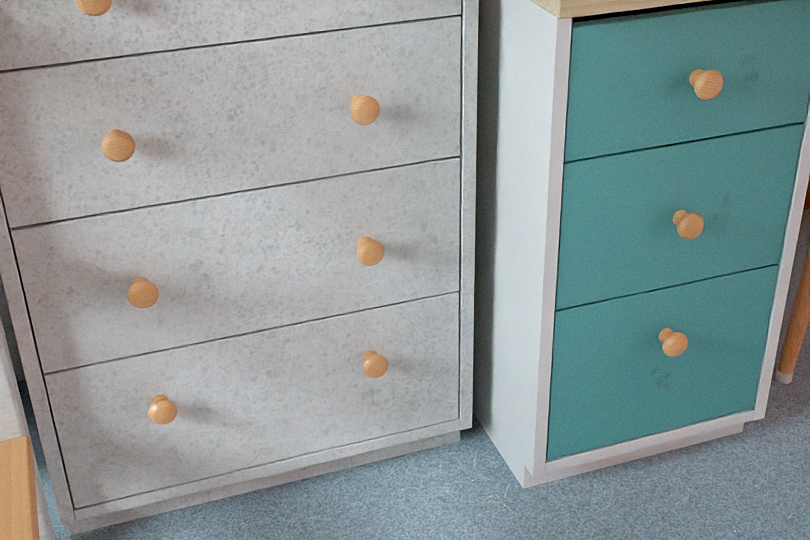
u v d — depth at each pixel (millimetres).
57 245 1184
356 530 1416
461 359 1452
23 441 1211
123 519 1433
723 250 1350
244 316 1308
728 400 1486
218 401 1354
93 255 1204
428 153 1286
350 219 1293
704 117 1241
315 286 1322
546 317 1302
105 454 1335
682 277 1348
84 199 1170
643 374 1406
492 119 1331
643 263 1315
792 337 1634
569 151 1201
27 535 1082
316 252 1299
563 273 1281
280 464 1435
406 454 1547
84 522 1414
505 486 1485
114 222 1194
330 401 1414
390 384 1434
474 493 1474
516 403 1433
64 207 1166
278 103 1192
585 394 1388
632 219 1277
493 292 1439
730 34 1198
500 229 1373
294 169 1237
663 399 1442
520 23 1201
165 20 1108
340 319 1357
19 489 1142
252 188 1231
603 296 1319
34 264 1186
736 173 1297
